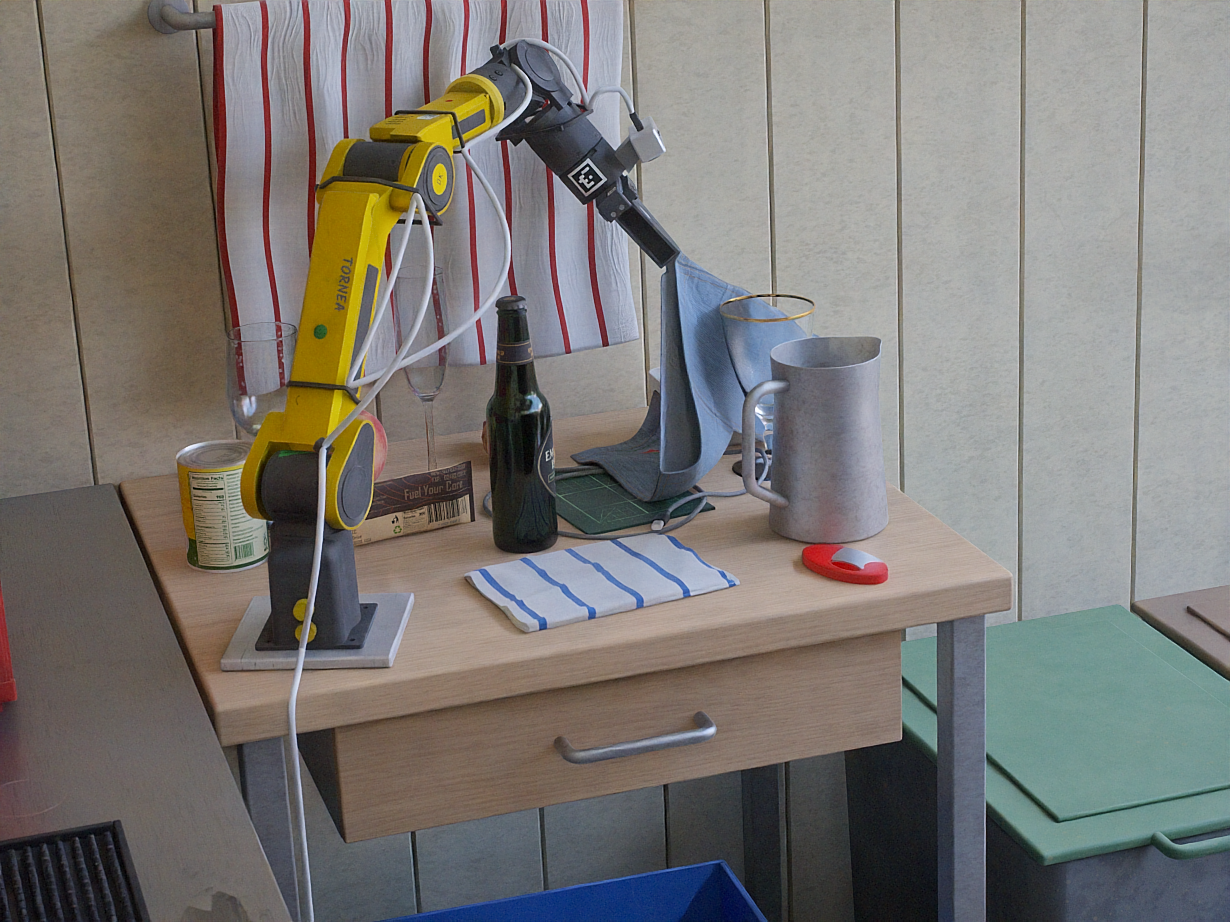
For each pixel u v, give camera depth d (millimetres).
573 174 2342
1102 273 2798
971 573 2167
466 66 2407
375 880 2741
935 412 2784
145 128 2421
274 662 2032
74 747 1912
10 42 2358
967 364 2779
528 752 2096
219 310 2497
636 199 2383
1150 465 2893
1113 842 2294
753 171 2631
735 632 2095
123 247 2449
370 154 2120
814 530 2245
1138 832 2305
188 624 2138
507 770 2095
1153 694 2576
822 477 2230
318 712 1998
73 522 2398
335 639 2041
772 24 2589
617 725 2115
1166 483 2907
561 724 2098
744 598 2136
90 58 2385
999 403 2806
